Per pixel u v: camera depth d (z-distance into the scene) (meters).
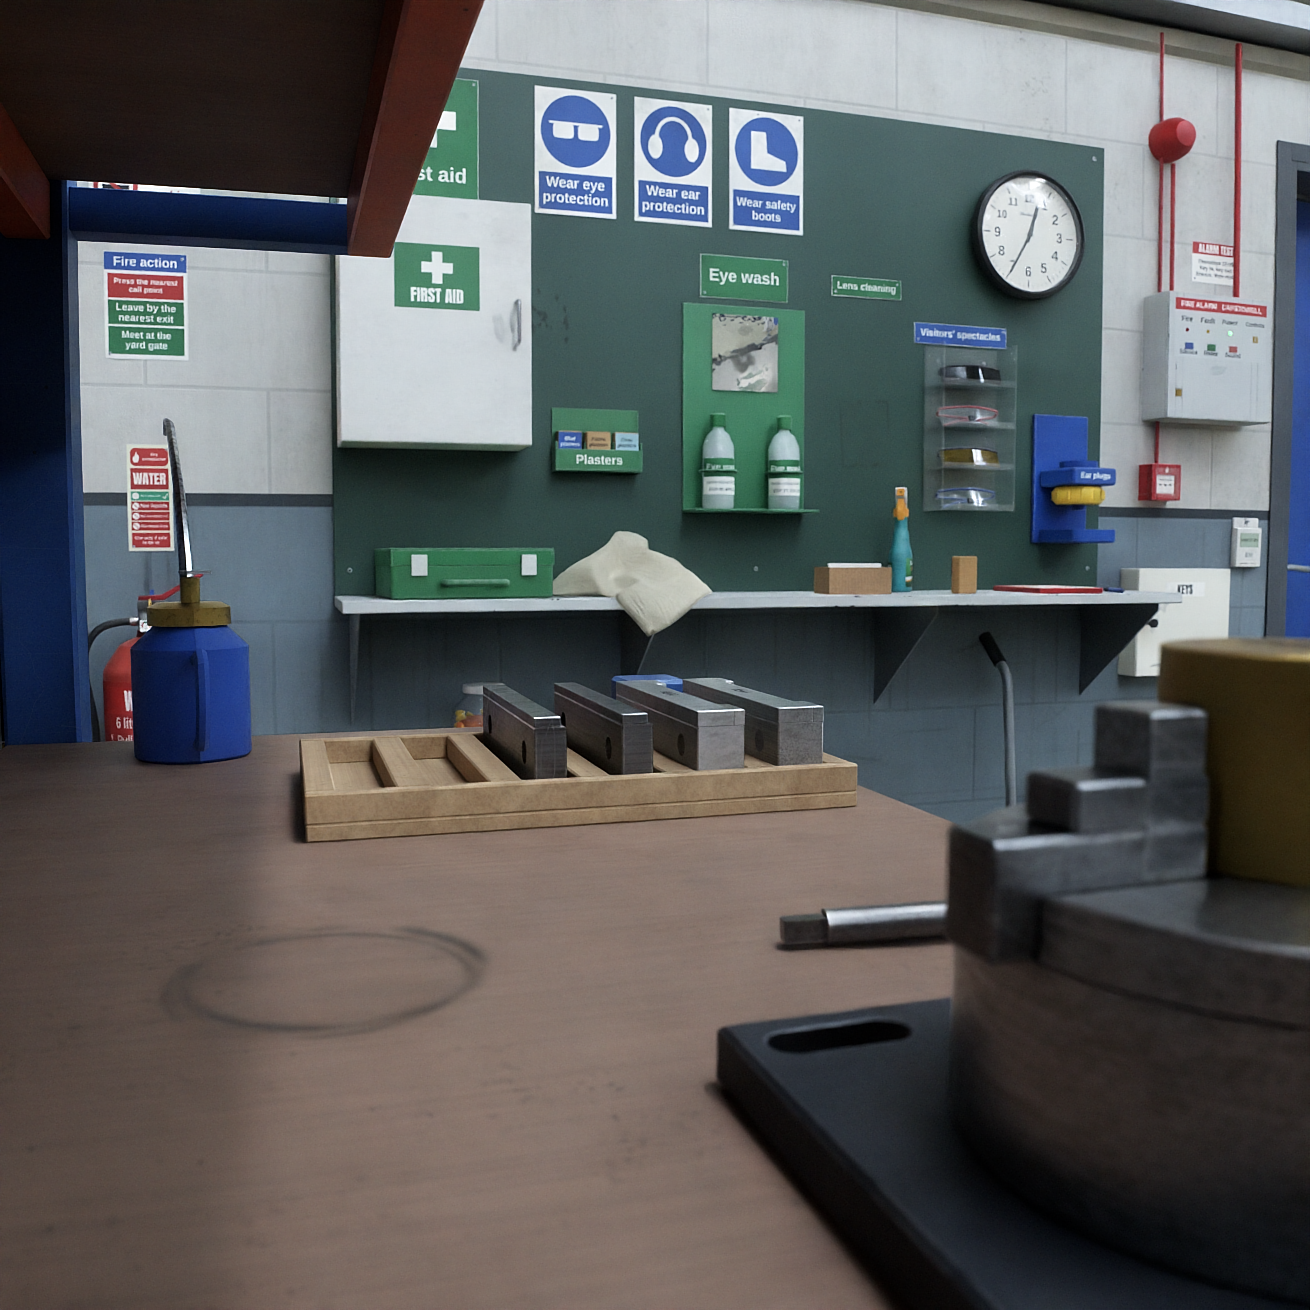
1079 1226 0.193
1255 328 2.857
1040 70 2.731
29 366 0.786
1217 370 2.832
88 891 0.448
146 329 2.217
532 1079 0.289
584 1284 0.205
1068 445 2.796
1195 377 2.815
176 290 2.227
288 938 0.395
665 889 0.456
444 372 2.239
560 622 2.499
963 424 2.723
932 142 2.646
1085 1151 0.192
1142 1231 0.185
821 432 2.621
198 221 0.819
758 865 0.491
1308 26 2.842
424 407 2.233
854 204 2.602
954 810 2.813
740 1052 0.271
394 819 0.538
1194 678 0.214
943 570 2.737
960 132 2.664
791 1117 0.243
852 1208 0.217
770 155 2.534
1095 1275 0.182
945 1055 0.266
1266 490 3.015
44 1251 0.212
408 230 2.198
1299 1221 0.171
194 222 0.818
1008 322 2.737
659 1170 0.245
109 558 2.232
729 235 2.524
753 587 2.602
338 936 0.398
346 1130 0.261
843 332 2.618
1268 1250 0.174
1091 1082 0.191
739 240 2.531
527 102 2.377
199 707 0.698
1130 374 2.865
